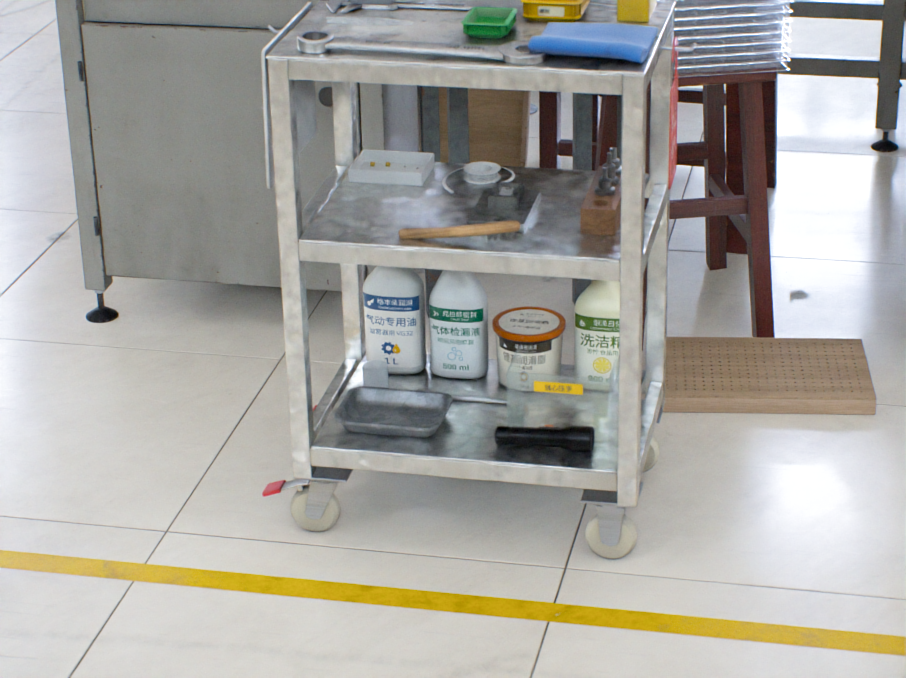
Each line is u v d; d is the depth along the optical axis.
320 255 2.849
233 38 3.495
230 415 3.429
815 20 5.415
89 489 3.210
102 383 3.547
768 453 3.271
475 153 4.448
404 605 2.889
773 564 2.969
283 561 3.004
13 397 3.506
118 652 2.799
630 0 2.836
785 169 4.420
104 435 3.373
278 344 3.676
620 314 2.793
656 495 3.157
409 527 3.085
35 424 3.413
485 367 3.167
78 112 3.614
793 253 4.003
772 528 3.060
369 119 3.505
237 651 2.795
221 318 3.782
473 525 3.086
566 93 4.911
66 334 3.733
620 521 2.948
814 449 3.280
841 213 4.185
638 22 2.845
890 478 3.190
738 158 3.922
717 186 3.781
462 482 3.206
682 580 2.935
